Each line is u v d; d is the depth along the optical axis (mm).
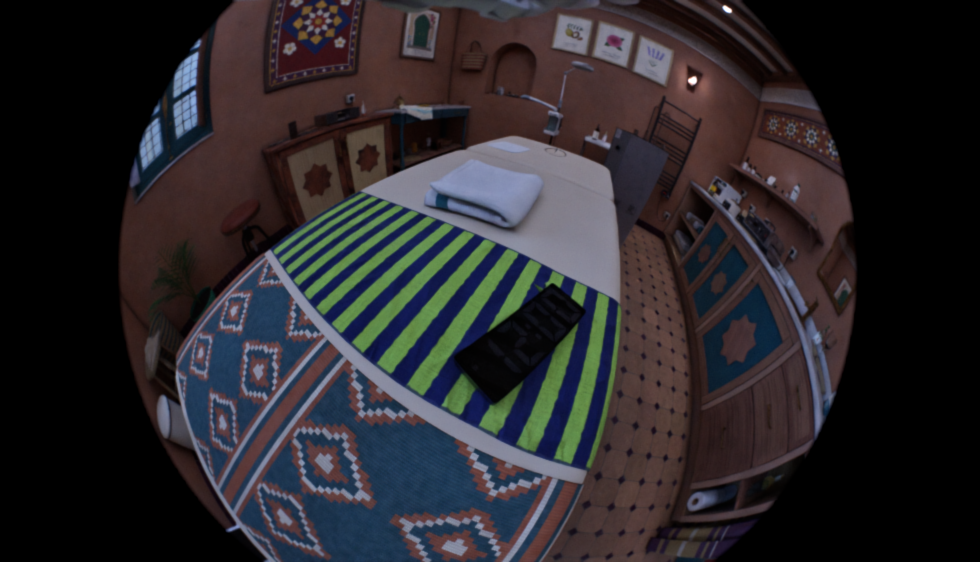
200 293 491
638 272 1593
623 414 781
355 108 1134
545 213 514
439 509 114
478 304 298
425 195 455
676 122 1256
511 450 171
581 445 175
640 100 1386
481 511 118
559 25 1169
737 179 1108
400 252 349
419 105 1778
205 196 460
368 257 331
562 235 455
